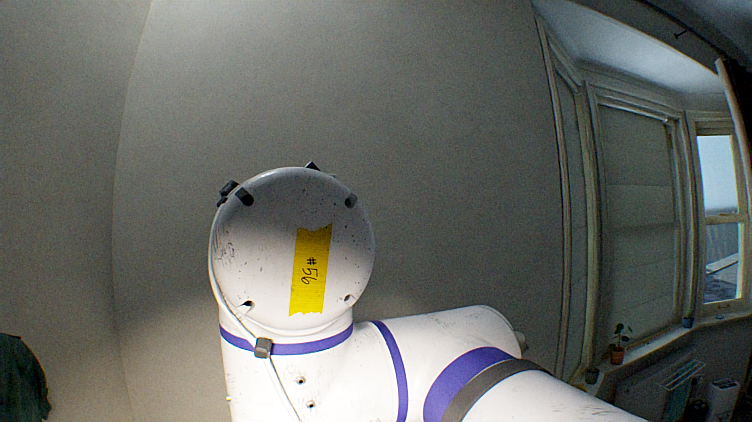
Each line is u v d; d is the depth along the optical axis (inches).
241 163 32.16
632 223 60.66
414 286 33.69
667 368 51.81
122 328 27.43
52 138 18.79
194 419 27.47
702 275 61.71
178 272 29.62
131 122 30.34
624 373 55.20
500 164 37.12
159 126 30.94
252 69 33.47
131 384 26.58
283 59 34.20
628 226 60.30
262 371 6.72
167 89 31.51
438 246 34.65
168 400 27.24
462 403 6.39
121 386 25.30
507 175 37.12
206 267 30.26
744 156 47.39
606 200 57.62
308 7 35.48
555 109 39.72
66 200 21.01
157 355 27.86
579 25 48.56
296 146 33.35
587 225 55.08
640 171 63.06
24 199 15.63
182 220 30.36
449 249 34.82
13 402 8.86
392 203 34.35
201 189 31.10
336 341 7.60
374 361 8.16
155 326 28.31
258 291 6.36
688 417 50.69
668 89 66.83
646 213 61.99
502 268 35.65
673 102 68.42
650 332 58.85
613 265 58.26
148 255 29.19
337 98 34.70
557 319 36.25
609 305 57.01
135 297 28.28
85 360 20.50
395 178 34.72
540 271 36.50
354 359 8.04
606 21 45.49
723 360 53.30
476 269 35.09
